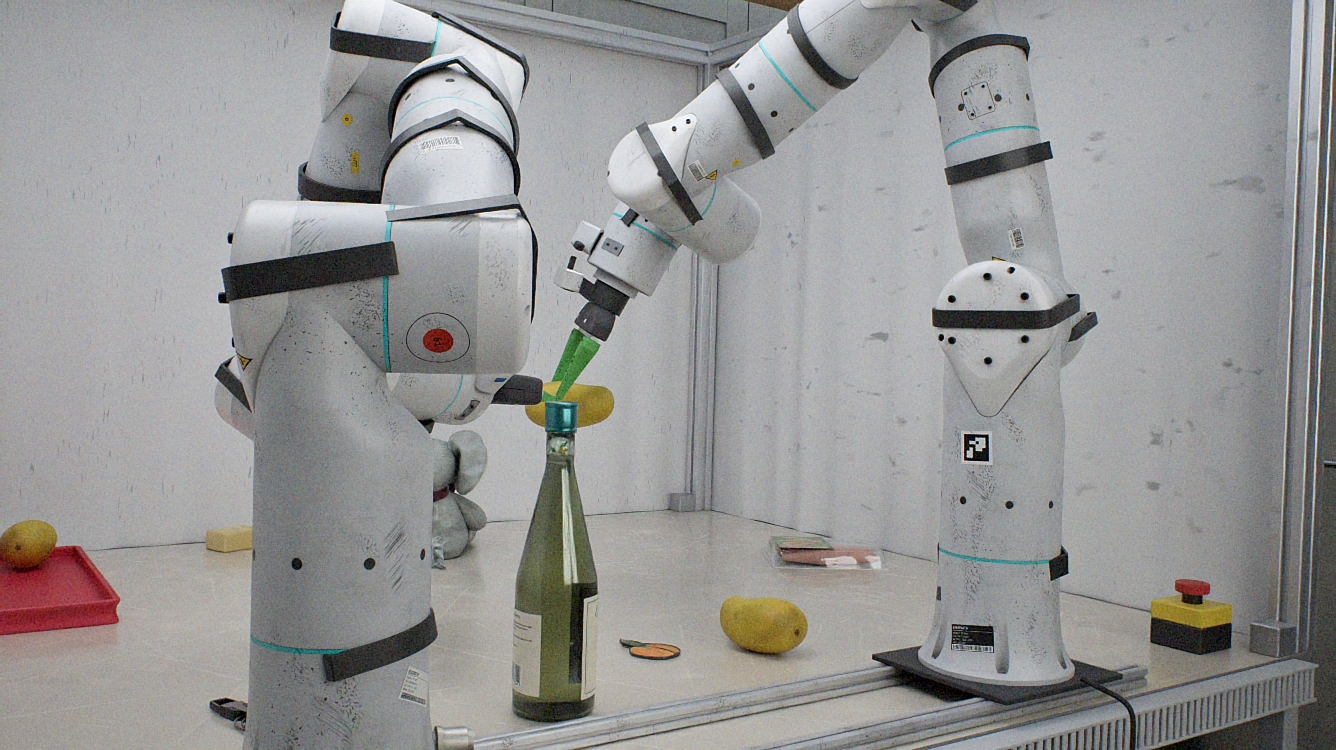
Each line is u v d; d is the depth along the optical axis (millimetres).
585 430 2351
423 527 815
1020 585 1168
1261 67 1498
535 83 2251
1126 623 1546
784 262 2287
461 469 1828
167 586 1602
